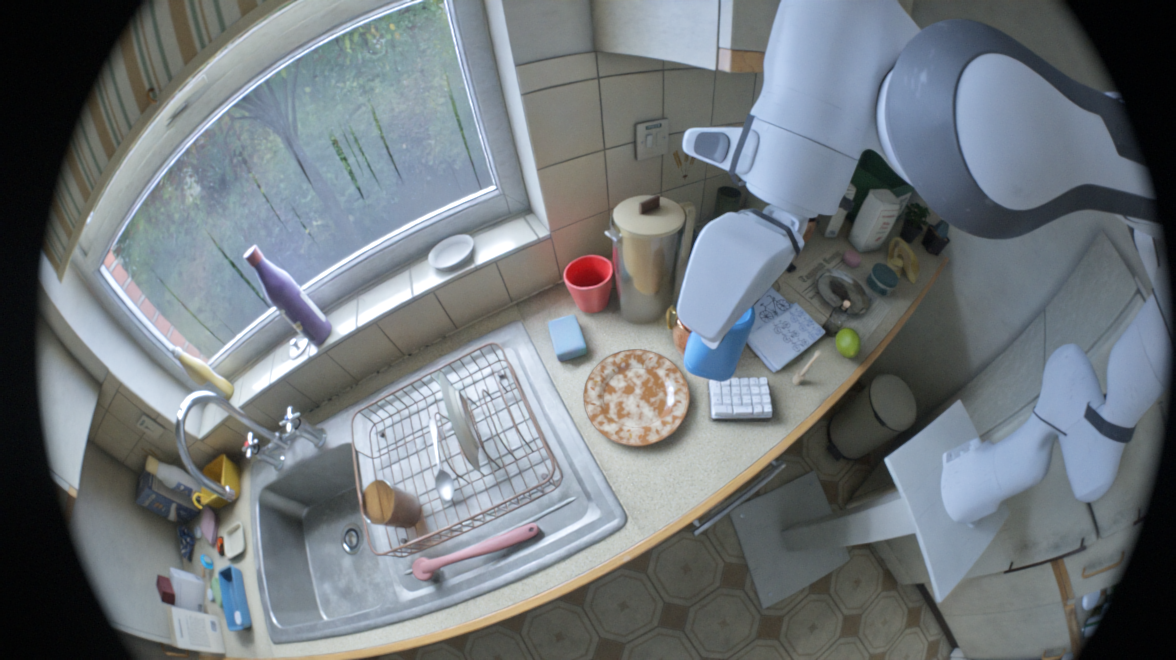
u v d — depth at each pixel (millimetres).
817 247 847
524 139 552
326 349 570
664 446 558
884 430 1004
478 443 494
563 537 475
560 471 534
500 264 689
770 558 1081
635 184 714
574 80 474
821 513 1152
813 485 1234
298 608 402
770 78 159
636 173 692
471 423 526
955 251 770
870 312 687
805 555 1058
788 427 551
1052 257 359
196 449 423
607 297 727
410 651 886
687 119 639
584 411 611
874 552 990
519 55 404
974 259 698
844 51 110
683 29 280
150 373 286
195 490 391
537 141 532
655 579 1106
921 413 1146
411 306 635
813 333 652
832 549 1045
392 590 408
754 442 544
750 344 657
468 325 758
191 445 406
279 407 567
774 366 616
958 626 480
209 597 254
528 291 786
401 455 576
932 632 624
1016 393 422
